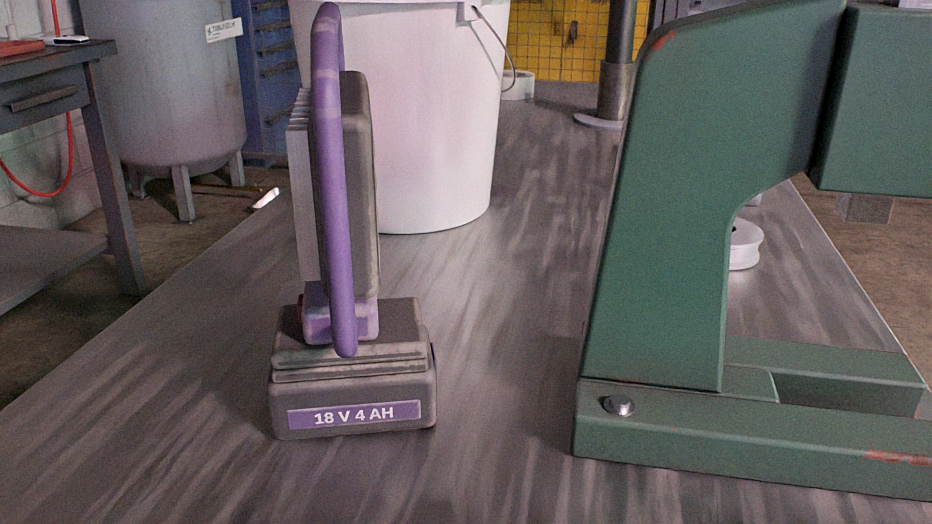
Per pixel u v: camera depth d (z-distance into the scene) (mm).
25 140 2748
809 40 368
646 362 472
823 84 376
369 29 690
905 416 496
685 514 420
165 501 426
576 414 454
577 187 959
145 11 2667
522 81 1441
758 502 429
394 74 711
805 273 721
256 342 594
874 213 409
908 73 354
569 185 966
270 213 864
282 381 456
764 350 523
